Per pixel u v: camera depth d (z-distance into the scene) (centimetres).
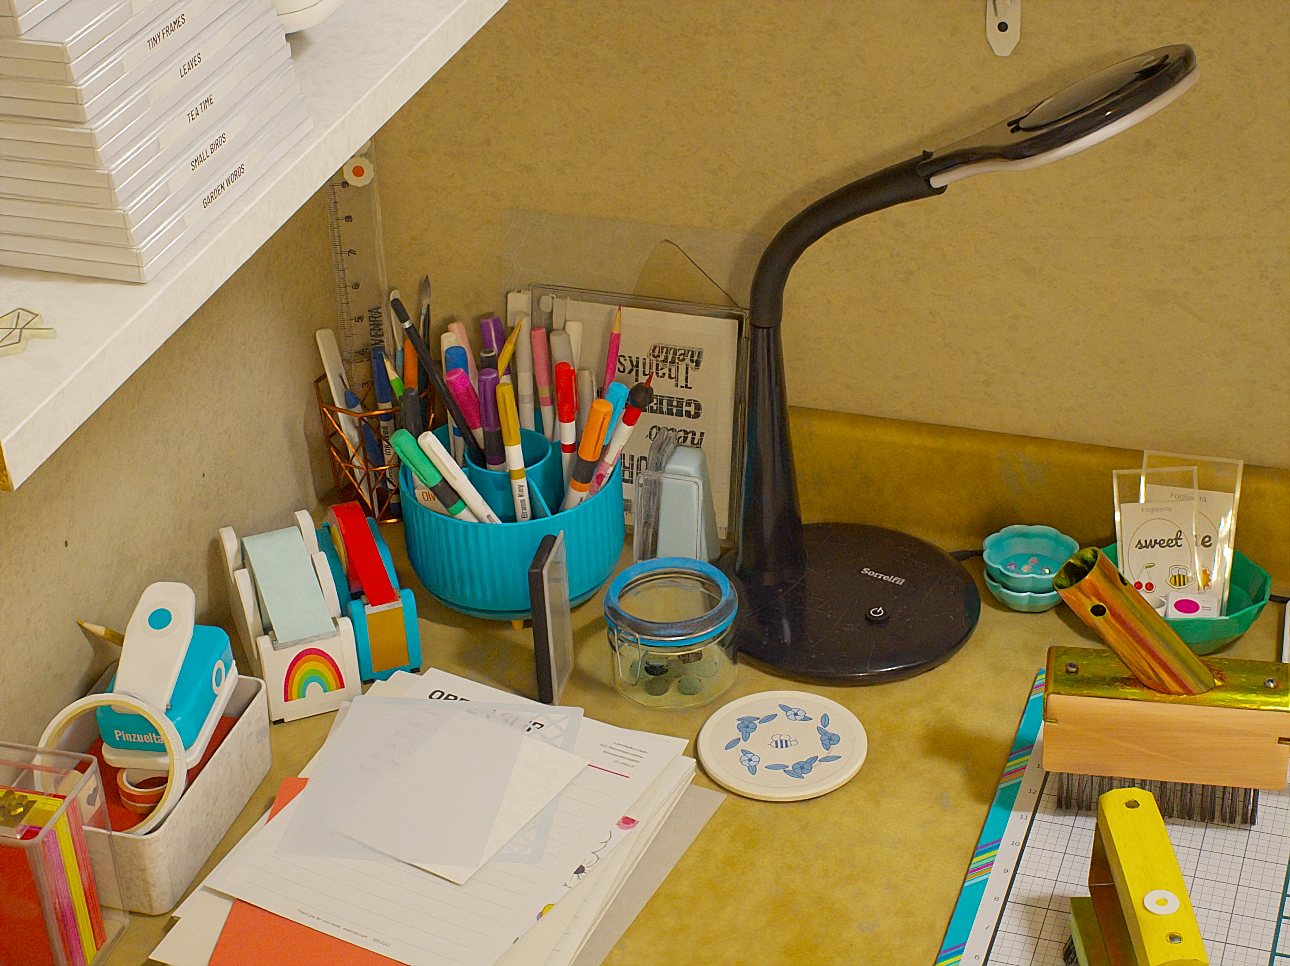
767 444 164.7
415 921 142.2
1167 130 157.3
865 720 159.6
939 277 168.2
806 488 178.3
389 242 181.5
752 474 166.1
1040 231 163.9
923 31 159.2
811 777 153.8
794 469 167.4
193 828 147.6
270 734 161.3
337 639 160.1
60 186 84.7
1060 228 163.3
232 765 151.6
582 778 152.5
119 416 155.2
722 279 173.9
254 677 155.6
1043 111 140.1
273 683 160.1
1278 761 142.8
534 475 167.8
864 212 152.0
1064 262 164.5
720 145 168.3
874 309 171.1
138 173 85.2
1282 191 157.0
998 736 157.5
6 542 144.6
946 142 162.8
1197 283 162.2
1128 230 161.8
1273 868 144.9
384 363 175.8
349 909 143.3
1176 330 164.5
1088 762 145.5
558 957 140.3
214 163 89.7
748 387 163.8
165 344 159.5
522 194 175.6
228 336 167.7
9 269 87.6
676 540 173.6
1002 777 153.1
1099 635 141.8
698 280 174.6
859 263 169.6
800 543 170.0
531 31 168.5
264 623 165.5
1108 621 140.6
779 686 163.1
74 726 153.4
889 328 171.5
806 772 154.2
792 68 163.6
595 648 167.7
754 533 168.0
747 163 168.4
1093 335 166.7
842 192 152.4
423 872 145.8
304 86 100.4
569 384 166.0
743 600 168.2
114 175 83.7
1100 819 135.5
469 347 174.6
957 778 154.2
